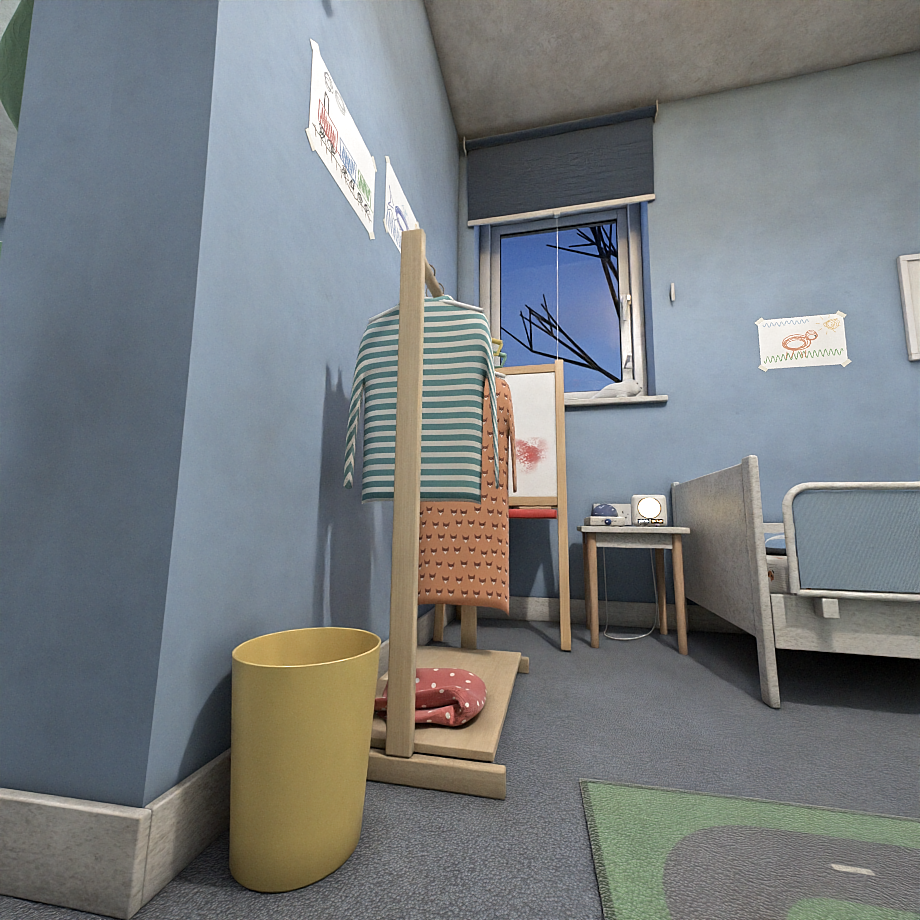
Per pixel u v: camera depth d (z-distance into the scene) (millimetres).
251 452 666
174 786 526
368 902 480
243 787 509
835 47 1820
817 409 1736
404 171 1393
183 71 627
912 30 1768
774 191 1883
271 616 706
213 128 610
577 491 1888
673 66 1883
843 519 991
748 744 833
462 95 2006
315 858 505
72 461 577
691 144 1986
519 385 1706
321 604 854
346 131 1001
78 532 559
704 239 1917
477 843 567
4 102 751
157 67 638
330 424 901
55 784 517
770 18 1716
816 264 1809
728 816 619
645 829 589
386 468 846
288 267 770
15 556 575
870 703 1042
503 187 2136
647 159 2001
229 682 616
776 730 892
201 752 568
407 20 1459
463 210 2187
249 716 511
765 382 1789
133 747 502
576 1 1656
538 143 2120
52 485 578
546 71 1901
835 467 1697
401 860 538
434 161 1756
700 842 568
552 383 1679
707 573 1388
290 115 790
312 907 474
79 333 604
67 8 694
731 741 843
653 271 1946
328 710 518
